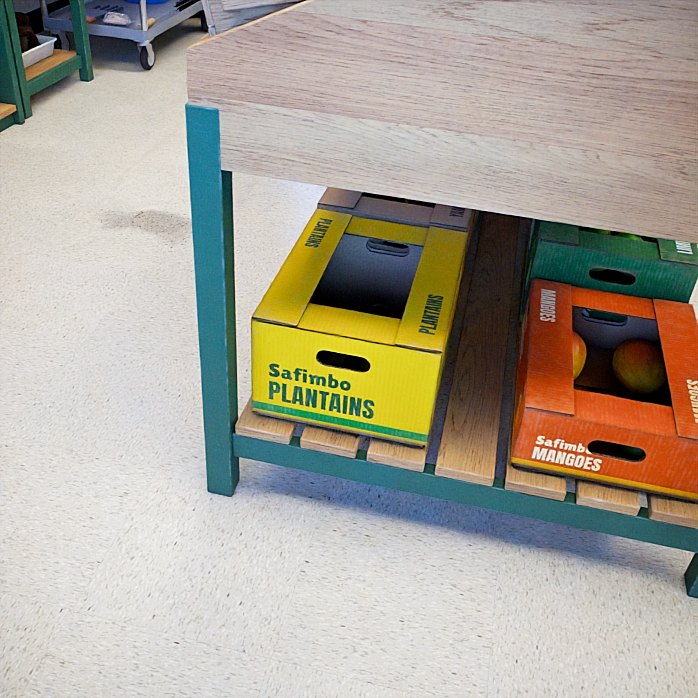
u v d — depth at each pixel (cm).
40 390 153.4
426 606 118.7
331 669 109.2
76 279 187.2
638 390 133.6
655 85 82.0
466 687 108.4
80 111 277.6
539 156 89.0
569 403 114.8
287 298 120.2
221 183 100.0
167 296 183.8
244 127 94.9
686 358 126.4
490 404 133.9
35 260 193.1
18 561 120.4
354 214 147.4
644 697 108.9
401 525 131.4
